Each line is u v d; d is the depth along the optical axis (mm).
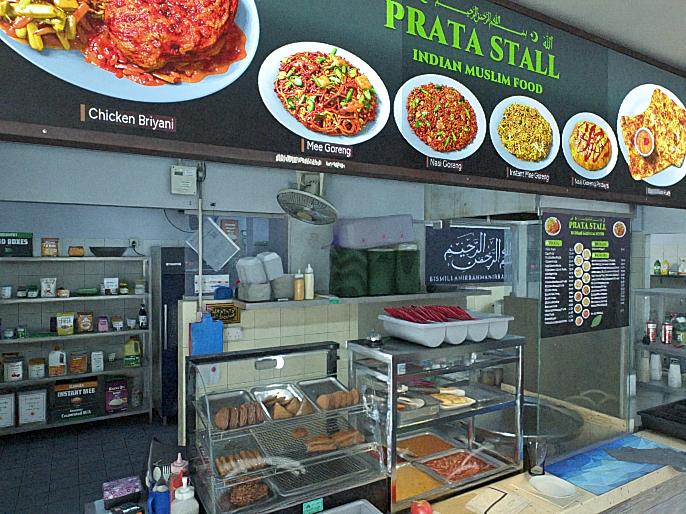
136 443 4485
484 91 1712
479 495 1863
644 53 2274
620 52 2148
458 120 1649
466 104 1667
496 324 2050
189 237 3125
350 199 3740
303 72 1342
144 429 4840
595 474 2097
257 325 3361
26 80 1009
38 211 4897
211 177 3177
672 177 2411
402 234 3627
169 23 1155
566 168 1964
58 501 3441
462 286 4109
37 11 1017
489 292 4106
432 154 1591
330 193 3647
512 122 1791
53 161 2714
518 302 3229
